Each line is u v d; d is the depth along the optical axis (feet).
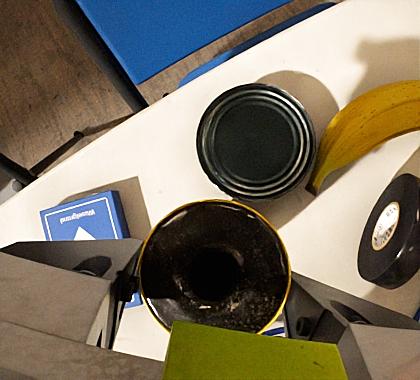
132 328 0.964
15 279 0.229
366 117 0.814
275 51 0.950
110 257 0.342
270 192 0.847
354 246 0.929
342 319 0.294
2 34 3.571
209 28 1.324
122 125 0.977
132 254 0.377
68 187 0.981
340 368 0.174
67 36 3.512
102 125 3.468
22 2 3.562
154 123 0.968
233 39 3.399
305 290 0.381
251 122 0.855
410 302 0.916
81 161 0.980
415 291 0.915
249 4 1.304
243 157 0.856
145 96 3.445
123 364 0.187
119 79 1.332
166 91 3.432
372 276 0.752
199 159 0.850
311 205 0.939
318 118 0.940
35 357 0.173
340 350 0.271
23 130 3.526
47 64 3.521
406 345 0.255
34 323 0.199
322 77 0.941
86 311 0.222
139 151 0.970
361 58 0.935
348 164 0.934
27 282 0.230
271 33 1.886
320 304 0.334
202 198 0.957
